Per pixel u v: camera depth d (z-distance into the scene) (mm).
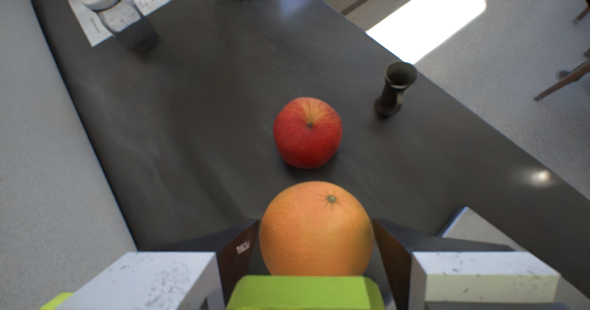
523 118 1102
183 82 310
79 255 171
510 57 1224
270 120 273
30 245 147
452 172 228
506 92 1158
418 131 247
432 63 1268
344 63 289
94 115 309
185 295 68
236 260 109
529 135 1071
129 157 279
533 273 67
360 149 248
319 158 203
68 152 236
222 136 274
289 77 292
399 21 1399
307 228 125
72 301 68
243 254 119
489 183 220
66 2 408
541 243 198
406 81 226
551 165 1014
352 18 1452
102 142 292
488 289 69
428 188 226
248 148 264
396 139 247
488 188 219
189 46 332
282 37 317
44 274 143
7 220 144
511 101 1139
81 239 182
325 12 324
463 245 86
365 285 51
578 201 206
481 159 229
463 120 245
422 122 250
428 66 1265
